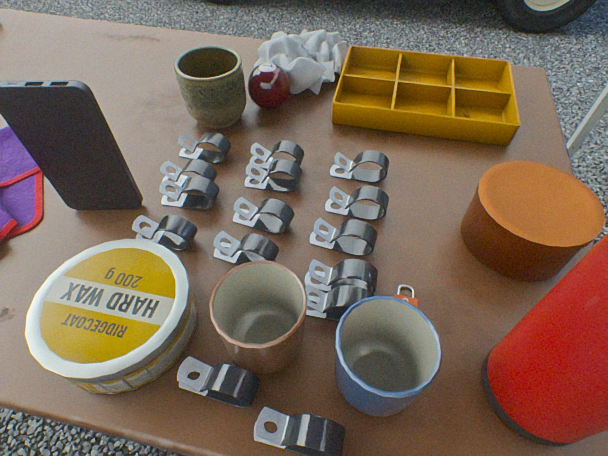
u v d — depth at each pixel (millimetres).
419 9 2322
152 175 456
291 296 308
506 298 355
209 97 459
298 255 385
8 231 399
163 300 305
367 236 363
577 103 1722
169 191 440
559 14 2012
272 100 505
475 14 2274
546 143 487
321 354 324
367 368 308
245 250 353
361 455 279
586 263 200
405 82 525
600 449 281
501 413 286
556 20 2033
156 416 296
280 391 306
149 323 293
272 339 324
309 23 2228
